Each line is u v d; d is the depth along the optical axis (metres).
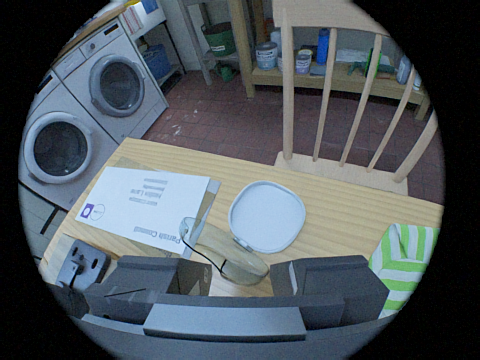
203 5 1.427
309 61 1.206
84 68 1.032
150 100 1.580
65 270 0.213
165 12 1.633
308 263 0.067
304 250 0.194
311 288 0.060
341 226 0.198
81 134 1.113
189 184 0.270
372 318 0.054
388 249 0.171
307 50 1.285
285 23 0.335
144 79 1.402
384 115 1.174
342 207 0.209
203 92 1.794
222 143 1.357
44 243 1.013
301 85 1.313
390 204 0.197
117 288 0.053
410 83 0.311
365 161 1.027
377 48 0.300
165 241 0.230
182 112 1.685
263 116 1.416
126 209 0.271
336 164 0.560
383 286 0.053
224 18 1.520
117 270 0.066
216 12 1.495
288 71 0.406
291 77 0.416
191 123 1.567
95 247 0.230
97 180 0.329
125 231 0.250
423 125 1.058
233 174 0.268
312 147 1.162
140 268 0.068
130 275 0.064
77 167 1.135
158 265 0.068
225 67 1.775
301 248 0.196
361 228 0.192
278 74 1.323
